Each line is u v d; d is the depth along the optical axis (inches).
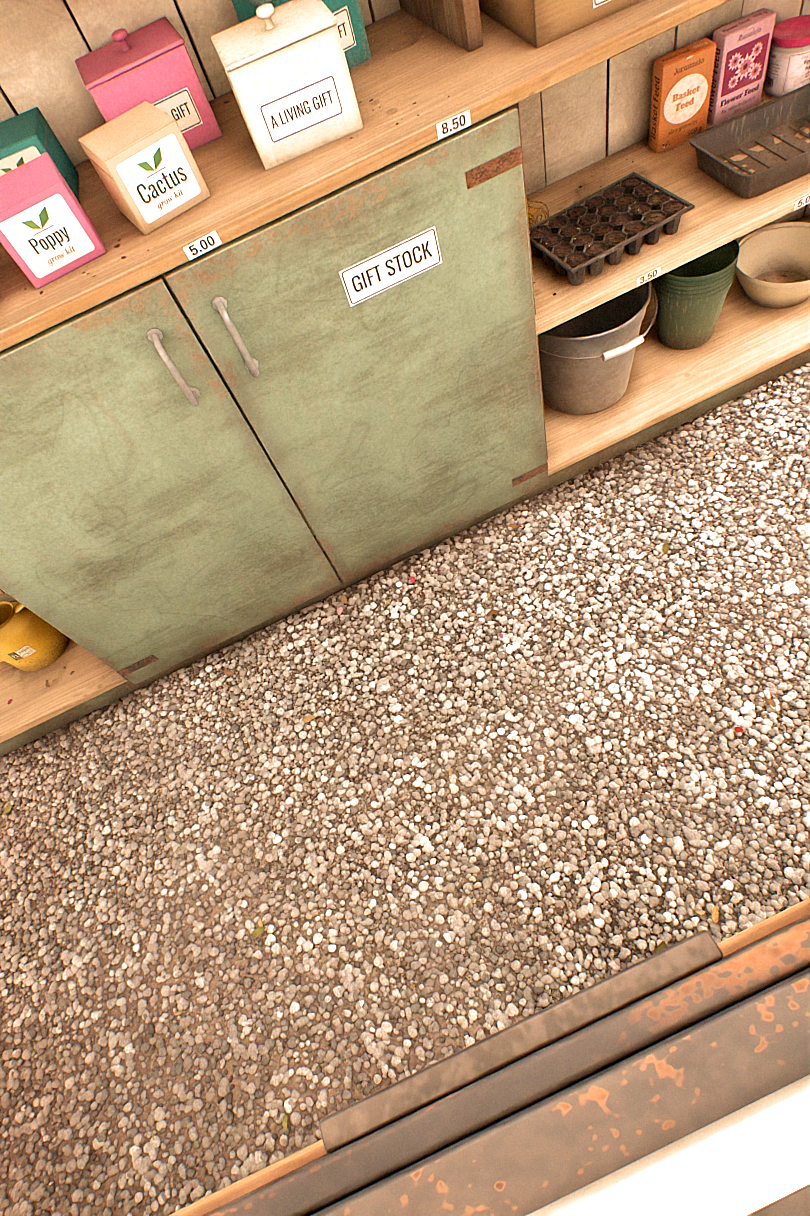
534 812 50.53
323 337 42.20
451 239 40.47
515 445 56.44
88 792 60.70
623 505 62.77
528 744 53.19
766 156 52.36
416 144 35.77
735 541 57.89
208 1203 13.14
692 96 53.35
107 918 54.26
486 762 53.36
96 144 34.72
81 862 57.33
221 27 42.01
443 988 45.96
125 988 51.17
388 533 58.88
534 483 61.26
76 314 35.83
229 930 51.52
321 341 42.36
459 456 54.91
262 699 61.44
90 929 54.22
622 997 10.68
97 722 64.49
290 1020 47.22
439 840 51.02
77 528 46.16
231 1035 47.50
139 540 49.00
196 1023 48.69
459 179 37.94
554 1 35.39
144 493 46.05
